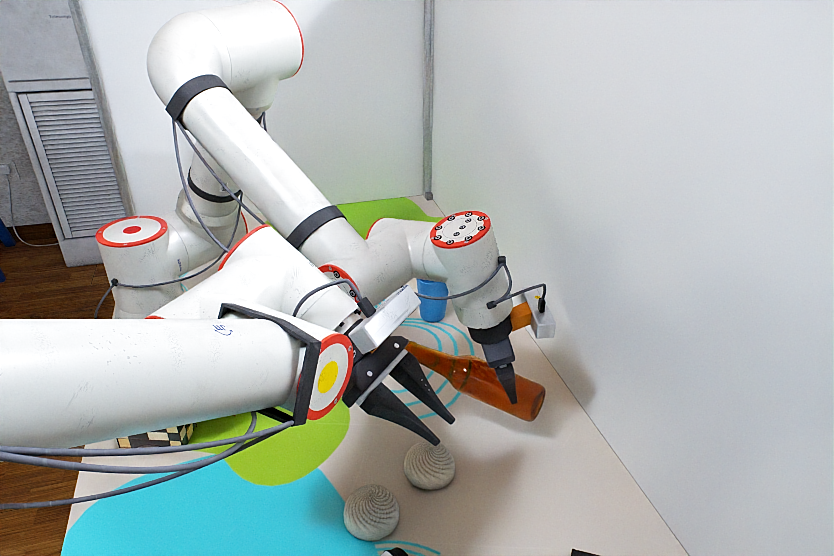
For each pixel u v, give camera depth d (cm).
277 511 89.5
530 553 84.2
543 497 91.7
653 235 81.4
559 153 102.4
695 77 70.3
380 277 80.5
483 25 125.3
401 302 65.8
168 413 42.3
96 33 138.7
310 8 147.4
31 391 33.3
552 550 84.6
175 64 83.9
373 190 174.6
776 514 68.1
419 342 122.1
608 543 85.6
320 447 99.5
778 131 60.7
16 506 49.9
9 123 280.5
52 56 243.3
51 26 238.5
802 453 63.4
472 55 133.1
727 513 75.6
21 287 272.7
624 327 91.0
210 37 87.0
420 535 86.3
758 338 66.7
